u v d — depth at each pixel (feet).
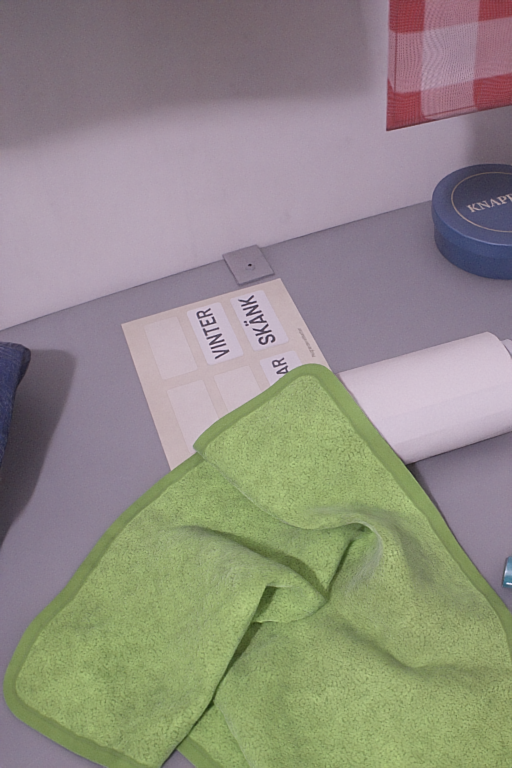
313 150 1.861
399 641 1.302
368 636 1.325
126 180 1.707
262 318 1.794
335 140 1.868
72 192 1.668
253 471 1.427
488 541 1.456
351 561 1.419
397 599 1.287
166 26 1.525
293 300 1.837
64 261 1.765
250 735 1.169
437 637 1.286
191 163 1.749
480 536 1.462
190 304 1.826
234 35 1.598
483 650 1.310
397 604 1.287
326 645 1.290
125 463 1.553
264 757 1.149
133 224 1.784
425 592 1.316
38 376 1.691
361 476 1.438
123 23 1.484
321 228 2.016
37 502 1.493
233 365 1.712
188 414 1.629
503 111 2.011
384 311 1.818
